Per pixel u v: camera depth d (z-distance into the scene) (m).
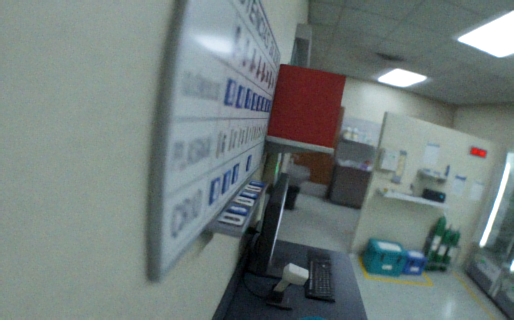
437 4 1.582
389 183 3.047
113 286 0.208
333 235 3.817
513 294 1.935
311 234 3.737
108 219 0.194
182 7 0.220
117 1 0.146
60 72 0.119
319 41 3.447
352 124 5.571
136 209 0.238
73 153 0.144
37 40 0.097
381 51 3.186
